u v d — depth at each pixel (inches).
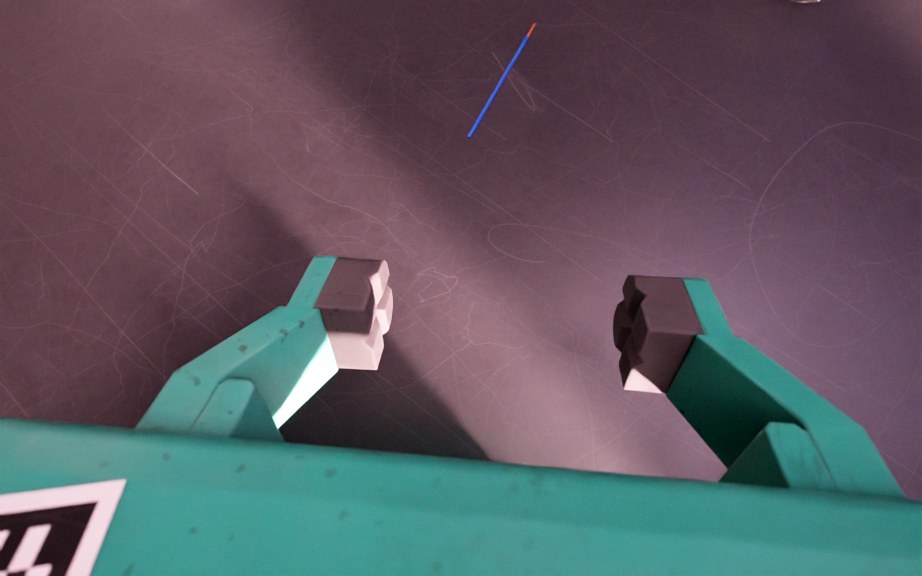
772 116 8.33
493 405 6.98
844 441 2.40
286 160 7.97
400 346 7.19
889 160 8.14
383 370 7.09
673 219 7.79
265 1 8.82
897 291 7.53
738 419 2.91
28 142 7.99
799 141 8.21
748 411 2.82
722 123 8.28
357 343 3.47
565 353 7.19
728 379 2.89
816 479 2.25
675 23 8.82
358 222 7.70
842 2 9.00
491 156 8.05
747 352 2.90
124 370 7.03
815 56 8.67
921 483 6.78
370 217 7.72
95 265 7.45
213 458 2.05
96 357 7.08
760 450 2.49
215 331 7.20
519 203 7.83
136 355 7.09
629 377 3.44
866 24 8.88
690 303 3.26
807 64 8.62
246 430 2.60
